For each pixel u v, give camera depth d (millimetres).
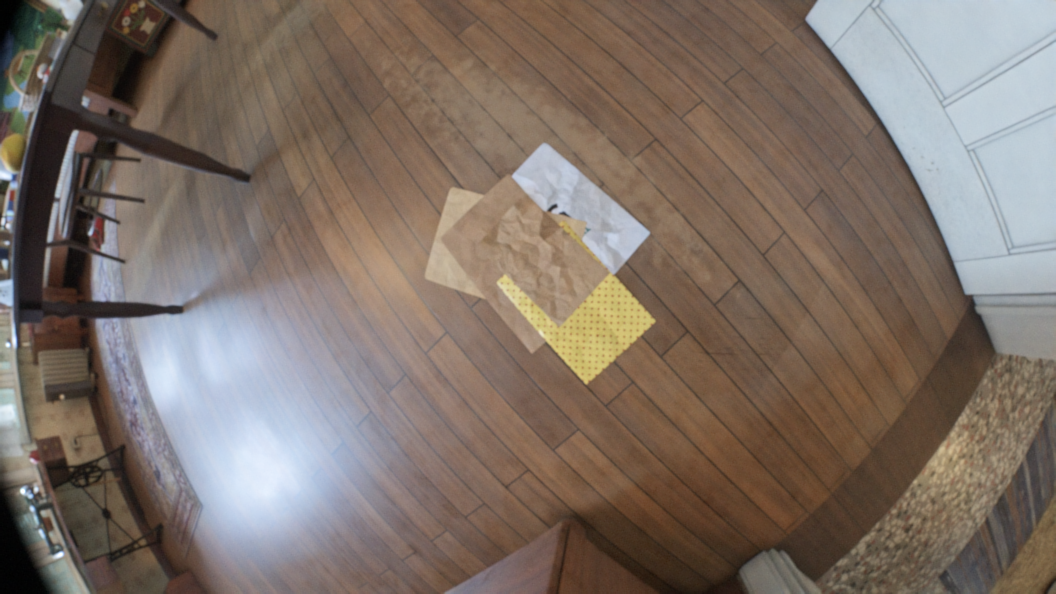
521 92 751
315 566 662
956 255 700
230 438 687
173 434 677
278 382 705
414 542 680
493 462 699
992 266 585
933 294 723
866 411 705
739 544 684
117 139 249
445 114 749
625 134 744
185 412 687
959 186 602
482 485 695
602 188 736
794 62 761
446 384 710
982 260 613
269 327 714
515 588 453
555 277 718
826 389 709
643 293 723
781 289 723
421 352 714
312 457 692
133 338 697
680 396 709
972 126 489
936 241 732
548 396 709
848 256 729
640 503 693
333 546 672
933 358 712
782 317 719
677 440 703
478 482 695
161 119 773
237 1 808
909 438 698
